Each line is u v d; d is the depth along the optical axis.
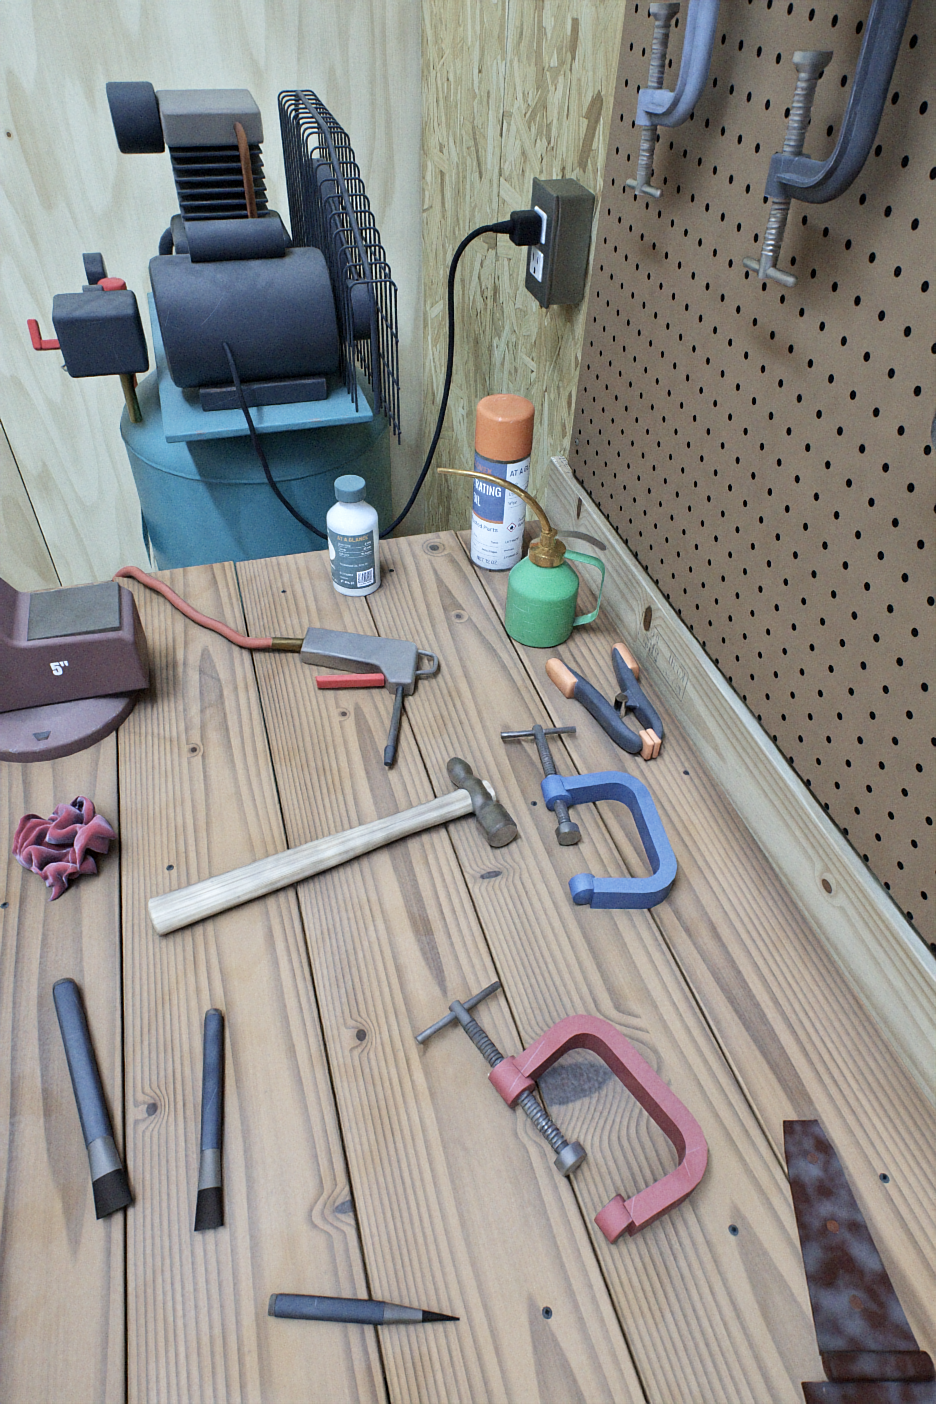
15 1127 0.607
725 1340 0.532
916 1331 0.539
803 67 0.530
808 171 0.542
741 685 0.783
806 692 0.693
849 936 0.688
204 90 1.184
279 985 0.684
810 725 0.695
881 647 0.603
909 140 0.510
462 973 0.695
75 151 1.380
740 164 0.658
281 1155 0.597
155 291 1.025
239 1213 0.572
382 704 0.910
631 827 0.804
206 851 0.772
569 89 0.952
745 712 0.787
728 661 0.796
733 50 0.645
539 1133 0.611
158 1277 0.547
